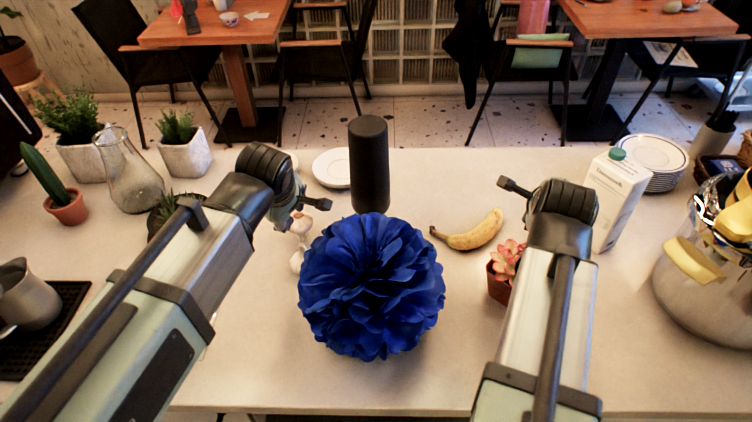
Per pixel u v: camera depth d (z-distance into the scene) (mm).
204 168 1147
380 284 689
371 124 808
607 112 2864
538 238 467
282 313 843
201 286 440
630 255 913
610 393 714
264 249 960
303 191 780
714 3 2542
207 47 2773
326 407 715
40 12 2785
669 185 1018
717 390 711
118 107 3163
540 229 475
